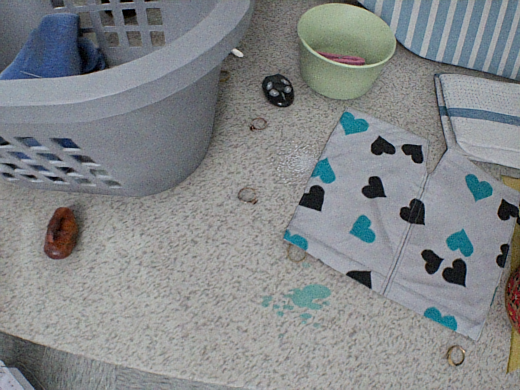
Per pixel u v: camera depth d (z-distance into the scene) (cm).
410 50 50.2
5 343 111.2
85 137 24.2
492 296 34.3
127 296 35.0
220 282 35.9
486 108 44.6
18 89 16.9
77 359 110.6
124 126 23.3
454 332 32.9
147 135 25.8
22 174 35.3
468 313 33.6
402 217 38.9
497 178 41.6
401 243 37.5
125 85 16.8
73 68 39.4
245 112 46.1
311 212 39.3
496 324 33.0
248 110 46.2
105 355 32.1
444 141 44.2
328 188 40.6
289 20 55.1
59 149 26.8
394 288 35.2
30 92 16.7
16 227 38.3
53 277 35.7
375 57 47.6
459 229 38.2
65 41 38.7
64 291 35.0
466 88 46.0
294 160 42.7
